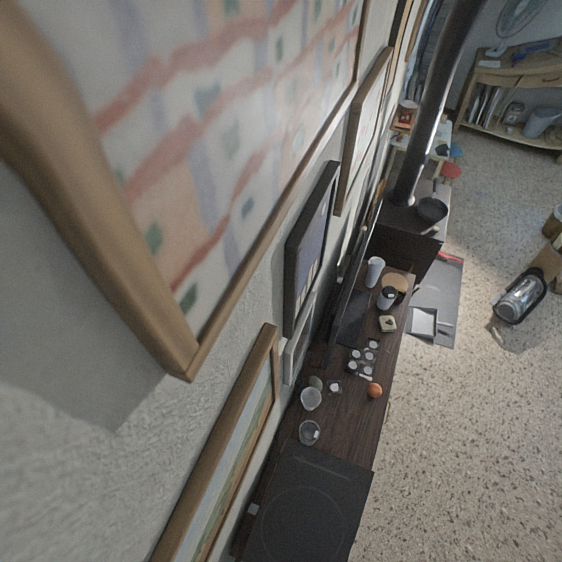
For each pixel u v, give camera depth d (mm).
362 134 913
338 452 1385
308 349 1473
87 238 137
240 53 208
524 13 3570
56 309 160
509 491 1887
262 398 714
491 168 3749
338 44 412
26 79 94
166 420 330
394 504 1865
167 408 324
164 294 208
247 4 193
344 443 1405
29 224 131
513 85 3476
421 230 2007
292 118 346
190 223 223
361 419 1462
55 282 155
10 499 171
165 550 397
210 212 245
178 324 238
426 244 2043
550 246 2534
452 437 2084
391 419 2155
